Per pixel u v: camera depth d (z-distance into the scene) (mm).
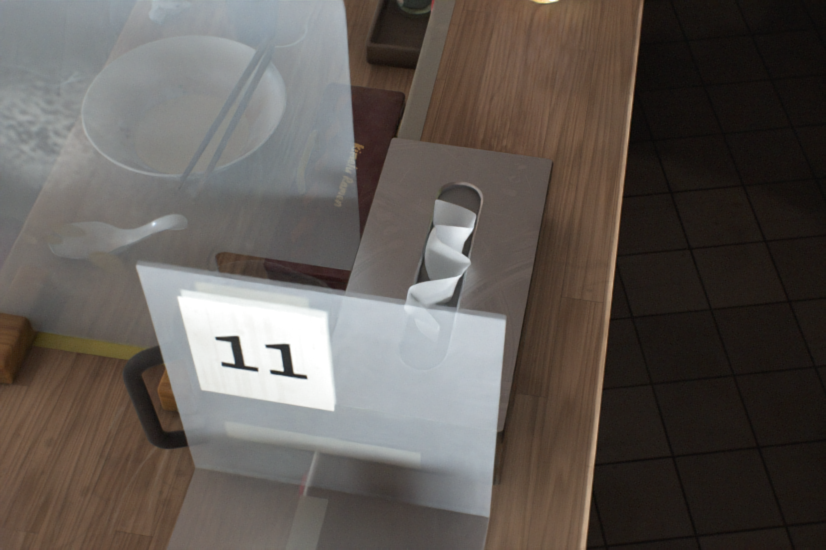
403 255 882
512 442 863
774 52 2757
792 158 2552
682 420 2158
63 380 1140
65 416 1116
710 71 2720
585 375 898
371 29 1400
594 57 1114
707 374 2218
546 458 855
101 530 1044
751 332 2275
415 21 1445
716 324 2287
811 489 2072
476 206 919
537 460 854
